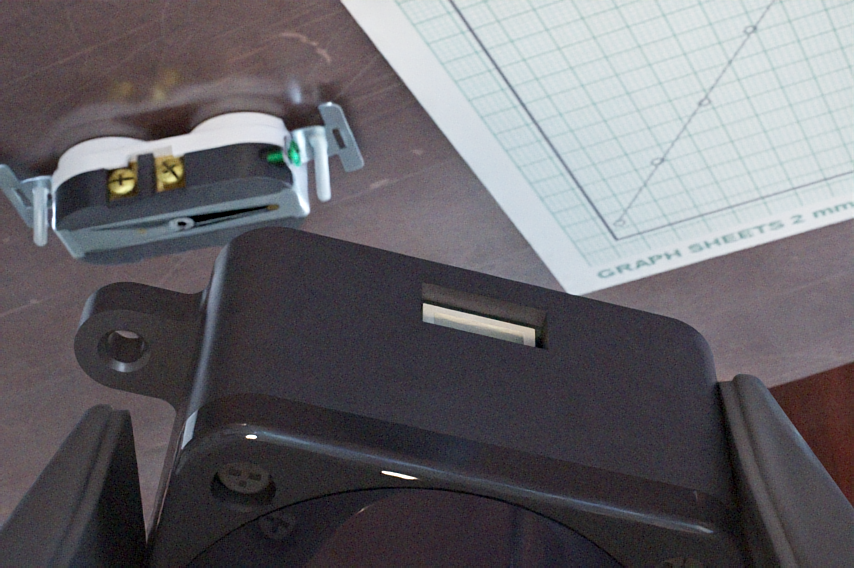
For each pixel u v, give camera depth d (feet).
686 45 1.850
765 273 2.283
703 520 0.415
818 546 0.394
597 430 0.429
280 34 1.801
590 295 2.282
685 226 2.133
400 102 1.912
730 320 2.372
